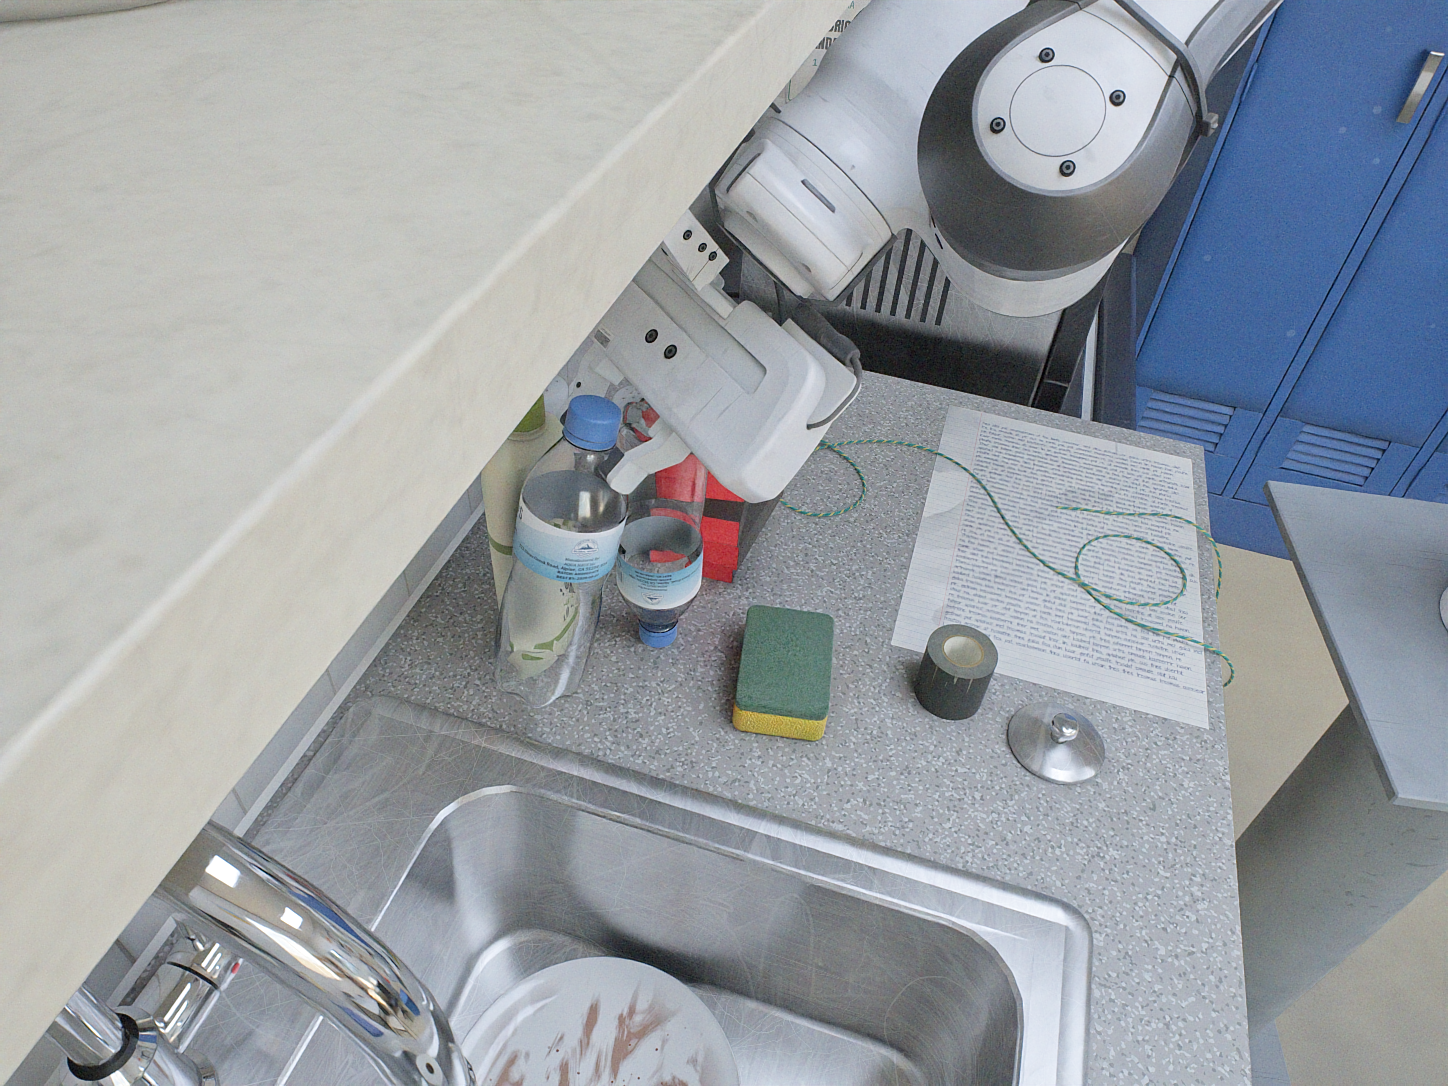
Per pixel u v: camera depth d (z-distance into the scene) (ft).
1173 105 1.203
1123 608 2.632
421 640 2.404
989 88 1.222
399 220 0.301
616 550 1.870
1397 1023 4.850
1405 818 2.780
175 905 0.763
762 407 1.537
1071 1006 1.847
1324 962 3.331
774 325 1.577
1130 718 2.367
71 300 0.258
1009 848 2.095
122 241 0.282
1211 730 2.355
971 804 2.168
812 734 2.239
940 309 3.344
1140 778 2.244
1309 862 3.098
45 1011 0.181
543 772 2.150
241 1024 1.736
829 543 2.745
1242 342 6.333
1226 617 6.826
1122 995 1.881
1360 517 2.871
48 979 0.179
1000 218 1.253
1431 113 5.213
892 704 2.353
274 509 0.211
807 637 2.350
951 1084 2.134
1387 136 5.346
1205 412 6.753
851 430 3.129
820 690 2.237
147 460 0.214
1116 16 1.210
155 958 1.816
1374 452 6.565
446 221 0.302
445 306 0.267
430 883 2.083
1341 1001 4.916
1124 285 4.387
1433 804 2.178
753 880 2.068
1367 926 3.145
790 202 1.410
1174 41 1.188
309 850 1.983
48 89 0.359
